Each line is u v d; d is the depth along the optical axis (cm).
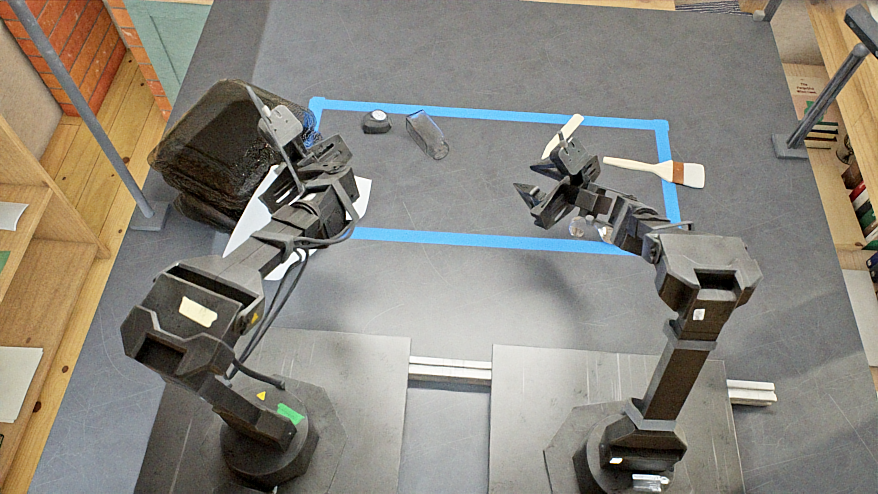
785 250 122.6
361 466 96.9
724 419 101.8
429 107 139.2
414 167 130.8
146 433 102.2
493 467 97.2
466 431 103.6
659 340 112.5
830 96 121.8
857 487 100.4
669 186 129.8
